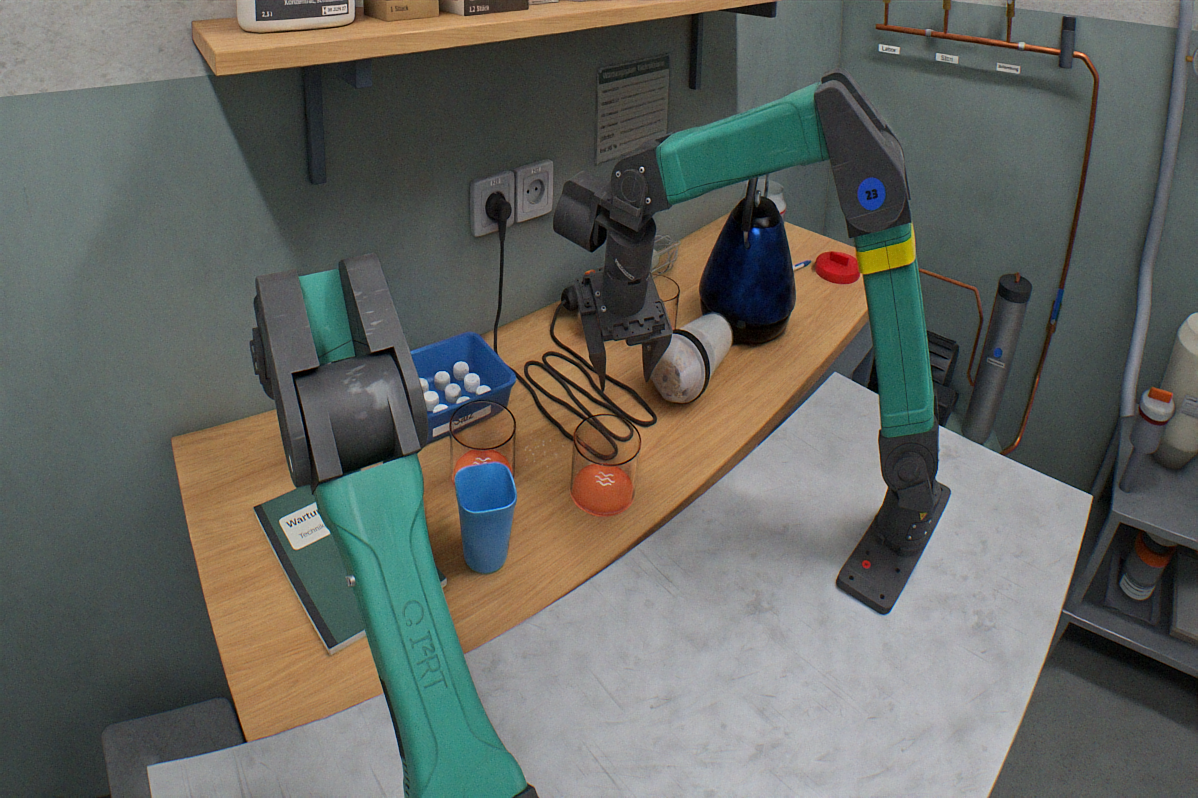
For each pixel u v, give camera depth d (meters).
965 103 1.367
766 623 0.415
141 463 0.680
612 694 0.377
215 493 0.625
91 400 0.643
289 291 0.377
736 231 0.936
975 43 1.341
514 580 0.540
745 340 0.899
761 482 0.589
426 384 0.838
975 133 1.340
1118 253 0.948
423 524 0.306
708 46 1.291
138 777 0.508
